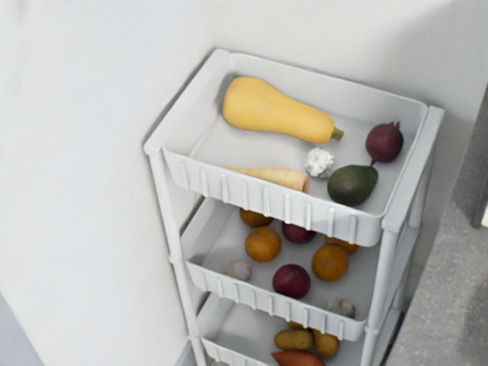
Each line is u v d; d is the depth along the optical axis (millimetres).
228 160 1277
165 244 1454
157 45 1175
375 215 1081
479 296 856
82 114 1033
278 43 1314
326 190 1225
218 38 1367
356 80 1300
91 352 1282
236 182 1162
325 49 1278
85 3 949
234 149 1293
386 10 1159
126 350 1426
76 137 1037
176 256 1417
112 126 1123
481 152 1003
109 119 1108
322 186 1231
